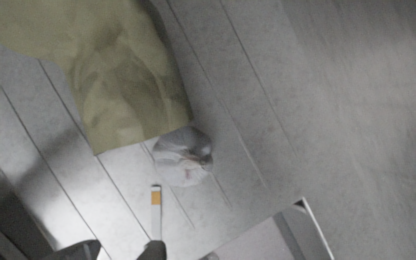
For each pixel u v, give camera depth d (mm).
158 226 252
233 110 251
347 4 169
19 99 225
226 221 264
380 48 163
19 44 189
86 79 186
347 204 279
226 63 245
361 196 280
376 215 280
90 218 246
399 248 264
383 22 150
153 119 178
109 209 248
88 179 242
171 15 233
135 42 166
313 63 247
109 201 247
